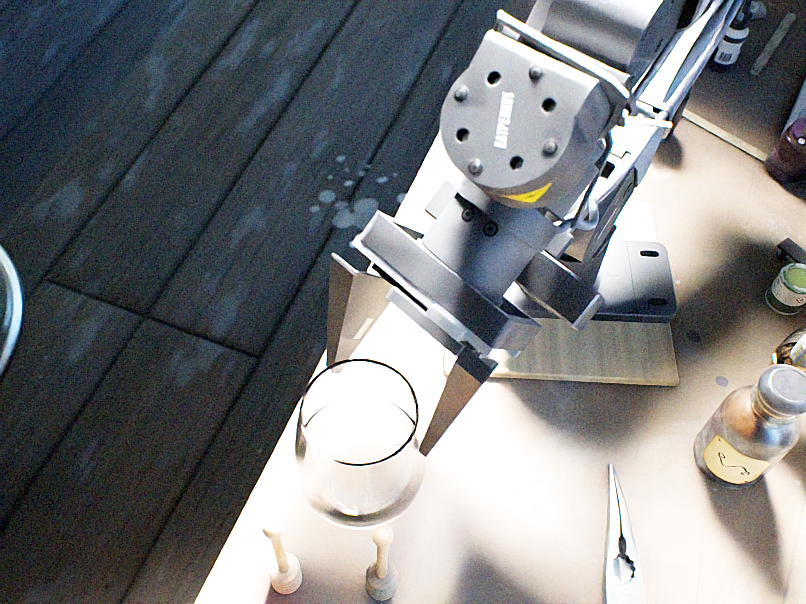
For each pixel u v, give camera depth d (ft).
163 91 6.408
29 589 4.391
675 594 1.879
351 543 1.917
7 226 5.662
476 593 1.865
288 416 4.964
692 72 1.844
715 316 2.286
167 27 6.807
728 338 2.249
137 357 5.148
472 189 1.489
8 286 5.298
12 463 4.759
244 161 6.051
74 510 4.622
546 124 1.219
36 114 6.236
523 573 1.892
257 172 5.997
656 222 2.460
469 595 1.862
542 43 1.294
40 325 5.254
